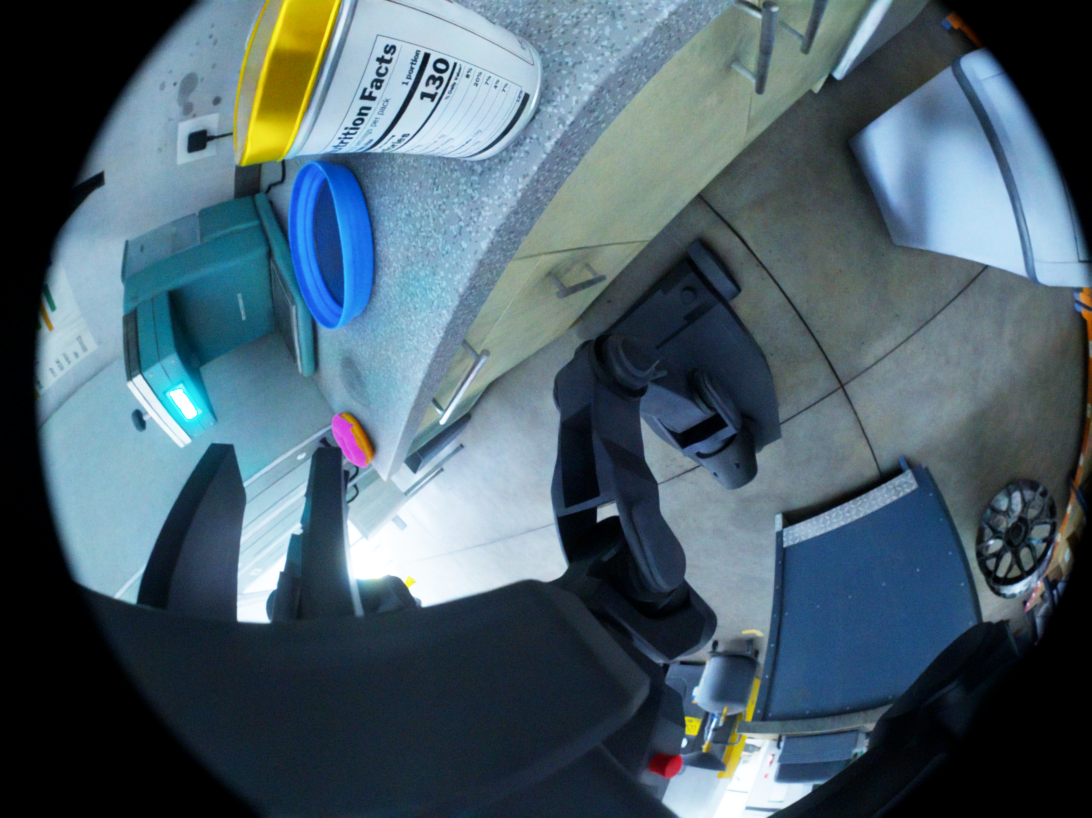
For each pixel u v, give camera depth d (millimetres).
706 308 777
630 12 72
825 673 410
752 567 1332
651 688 219
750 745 3078
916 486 588
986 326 380
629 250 706
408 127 84
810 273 728
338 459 65
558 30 89
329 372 414
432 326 226
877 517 672
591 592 297
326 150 73
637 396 545
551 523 1977
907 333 606
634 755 147
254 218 280
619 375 523
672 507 1404
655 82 169
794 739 294
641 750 154
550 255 371
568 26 86
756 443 867
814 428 912
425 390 297
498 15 91
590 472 505
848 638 445
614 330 938
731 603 1546
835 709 285
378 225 208
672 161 360
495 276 214
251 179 302
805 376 865
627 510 373
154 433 213
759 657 1739
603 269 678
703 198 793
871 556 591
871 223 552
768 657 606
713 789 910
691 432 883
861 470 856
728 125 353
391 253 214
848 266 652
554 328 859
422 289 213
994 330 356
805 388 880
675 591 369
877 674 275
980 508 492
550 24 88
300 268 271
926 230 336
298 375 500
